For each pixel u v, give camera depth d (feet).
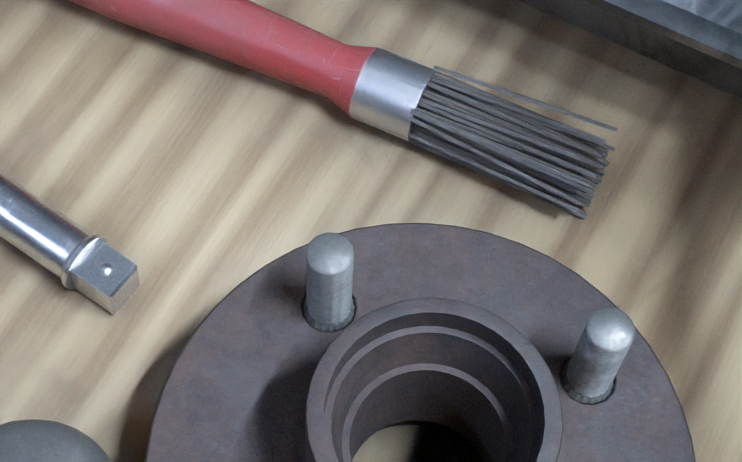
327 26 1.497
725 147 1.444
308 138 1.429
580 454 1.141
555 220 1.395
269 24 1.410
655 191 1.415
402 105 1.373
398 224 1.237
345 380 1.063
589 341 1.083
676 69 1.469
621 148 1.438
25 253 1.322
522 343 1.051
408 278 1.212
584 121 1.452
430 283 1.210
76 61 1.463
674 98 1.470
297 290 1.202
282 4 1.509
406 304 1.062
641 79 1.480
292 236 1.375
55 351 1.307
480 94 1.381
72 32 1.480
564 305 1.205
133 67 1.462
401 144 1.430
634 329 1.084
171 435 1.136
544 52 1.492
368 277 1.211
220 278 1.350
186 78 1.458
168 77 1.458
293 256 1.217
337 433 1.064
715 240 1.391
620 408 1.162
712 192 1.417
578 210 1.392
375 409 1.151
